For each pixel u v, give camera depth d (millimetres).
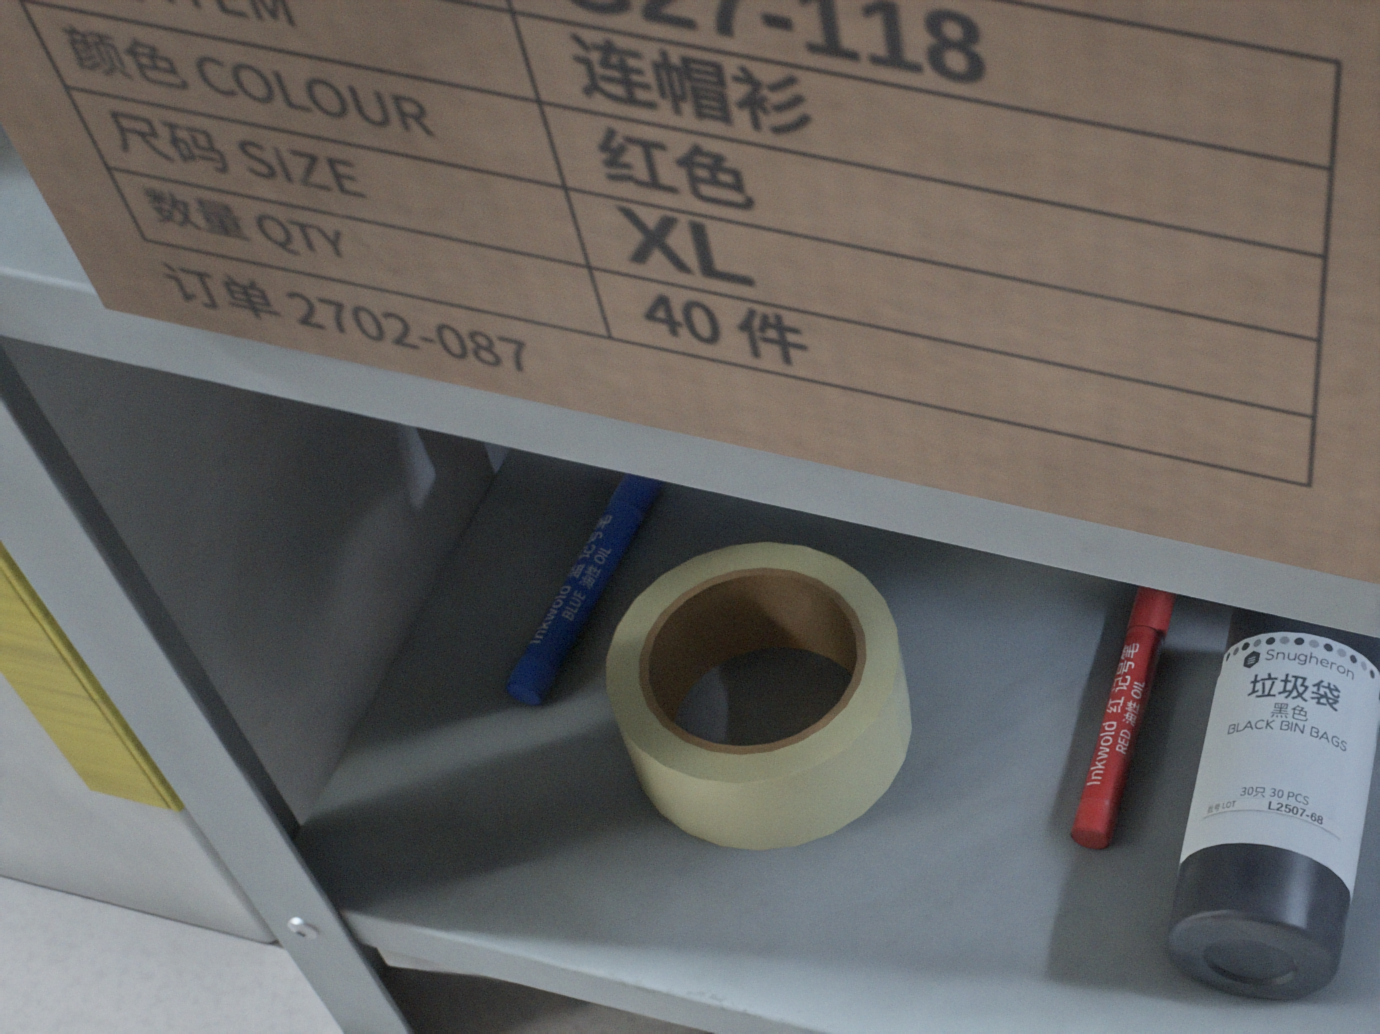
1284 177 426
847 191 460
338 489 952
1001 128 435
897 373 503
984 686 919
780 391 519
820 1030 838
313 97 479
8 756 893
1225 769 834
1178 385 482
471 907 864
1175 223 443
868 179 456
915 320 487
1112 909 865
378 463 979
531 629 932
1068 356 483
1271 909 797
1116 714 894
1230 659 869
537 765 897
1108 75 417
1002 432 510
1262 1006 843
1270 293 452
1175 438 496
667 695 896
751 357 512
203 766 778
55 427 768
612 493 970
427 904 864
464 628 932
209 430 854
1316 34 397
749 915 862
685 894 867
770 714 911
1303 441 486
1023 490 526
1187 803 890
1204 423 490
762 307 496
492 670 921
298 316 544
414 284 522
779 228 474
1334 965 813
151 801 882
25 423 679
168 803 879
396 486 998
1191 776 896
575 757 900
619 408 540
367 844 878
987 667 923
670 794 860
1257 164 425
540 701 908
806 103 443
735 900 866
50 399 763
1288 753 830
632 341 518
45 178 526
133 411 807
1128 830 883
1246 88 411
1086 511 526
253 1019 970
